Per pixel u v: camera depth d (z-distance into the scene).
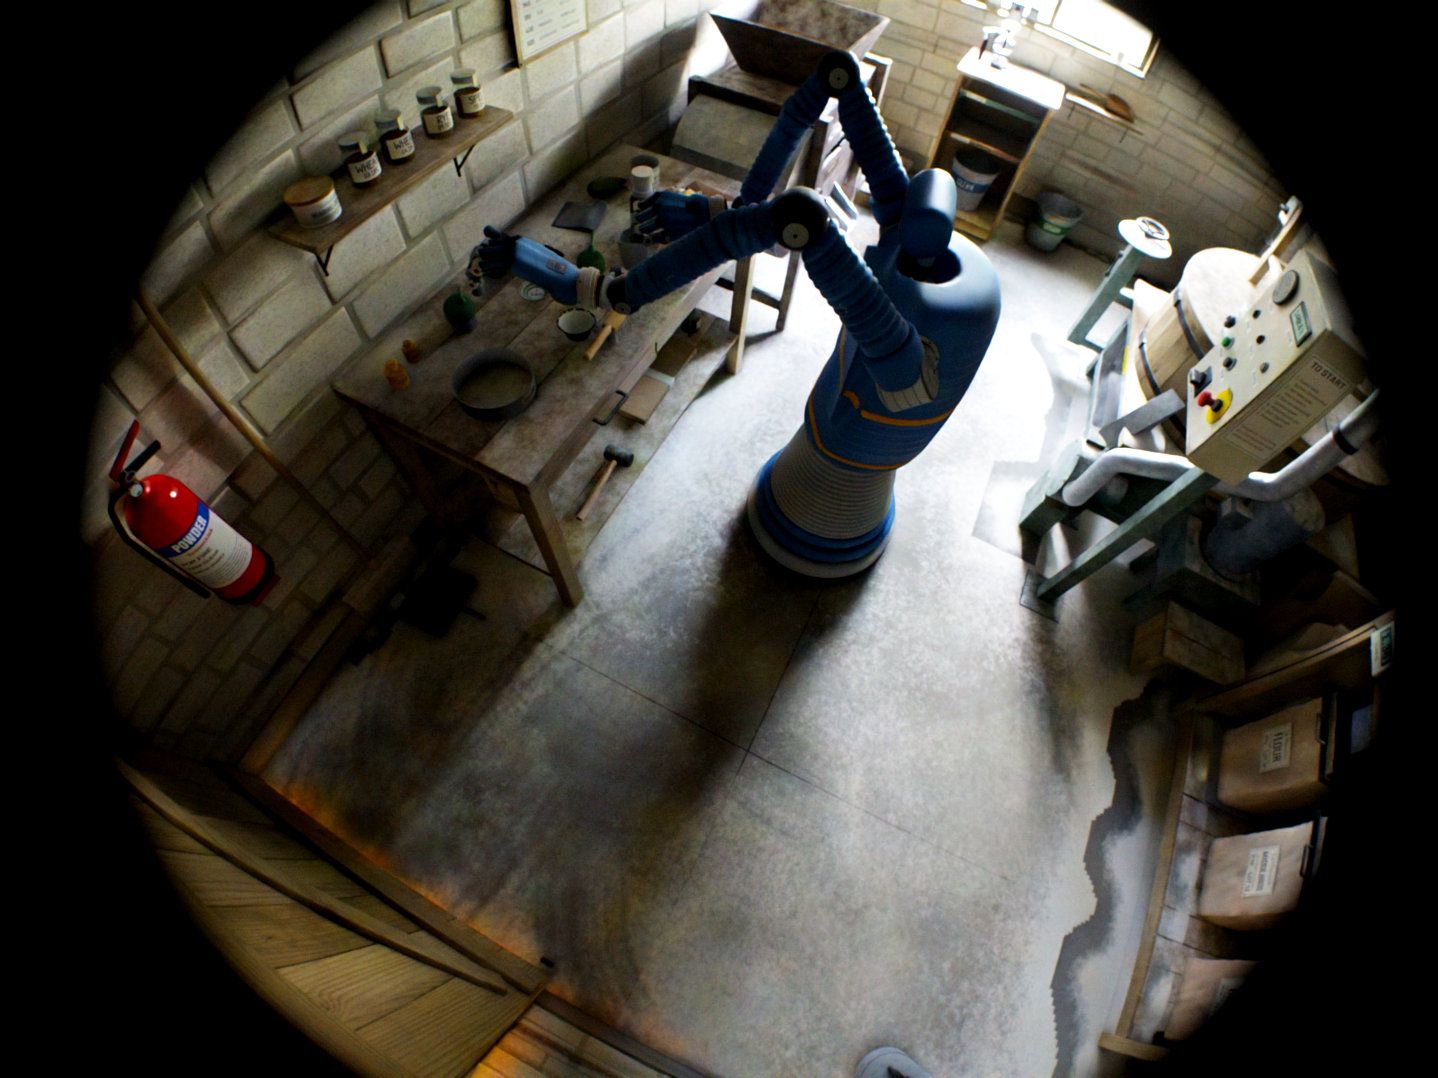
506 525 1.969
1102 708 2.138
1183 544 2.061
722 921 1.705
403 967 1.089
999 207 3.536
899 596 2.270
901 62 3.204
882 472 1.755
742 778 1.904
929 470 2.571
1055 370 2.973
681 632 2.111
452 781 1.802
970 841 1.879
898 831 1.875
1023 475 2.615
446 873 1.677
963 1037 1.601
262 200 1.012
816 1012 1.610
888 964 1.687
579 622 2.089
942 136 3.138
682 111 2.320
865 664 2.128
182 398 1.050
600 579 2.173
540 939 1.627
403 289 1.491
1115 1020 1.634
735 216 1.004
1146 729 2.112
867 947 1.706
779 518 2.107
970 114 3.222
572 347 1.546
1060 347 3.067
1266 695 1.946
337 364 1.406
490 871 1.696
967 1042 1.595
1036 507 2.347
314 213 1.025
